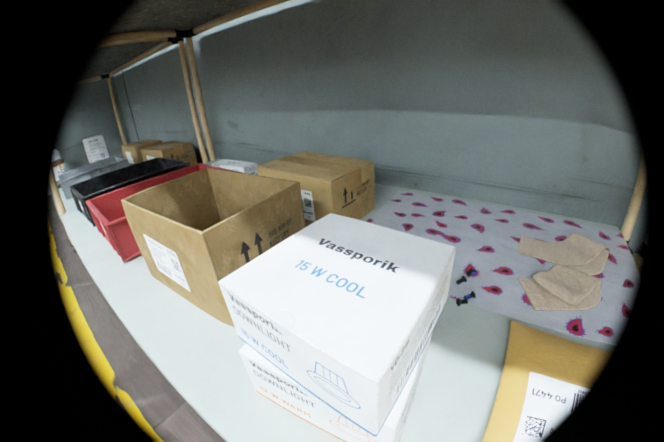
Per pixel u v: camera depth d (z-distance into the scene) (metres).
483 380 0.271
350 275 0.223
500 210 0.641
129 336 0.514
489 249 0.494
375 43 0.722
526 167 0.645
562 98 0.543
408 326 0.173
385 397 0.160
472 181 0.734
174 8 0.730
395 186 0.872
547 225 0.563
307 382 0.196
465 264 0.459
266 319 0.191
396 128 0.792
